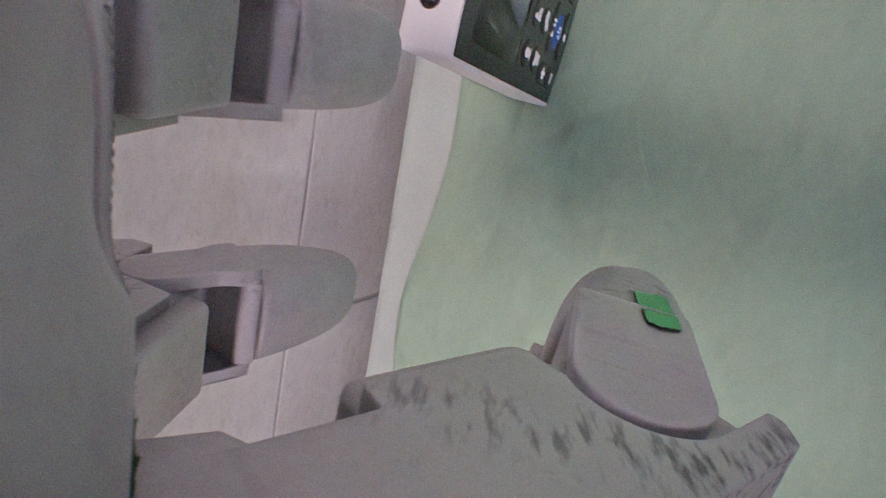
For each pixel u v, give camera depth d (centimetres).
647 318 7.2
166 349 10.1
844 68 24.7
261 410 36.7
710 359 27.8
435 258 32.8
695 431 5.3
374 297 46.7
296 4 10.7
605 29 28.3
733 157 26.7
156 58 7.7
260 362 35.5
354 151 39.5
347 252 41.6
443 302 33.0
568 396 5.3
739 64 26.2
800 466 26.6
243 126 29.9
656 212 28.2
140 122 8.7
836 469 26.0
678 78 27.3
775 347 26.7
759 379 27.1
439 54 19.2
